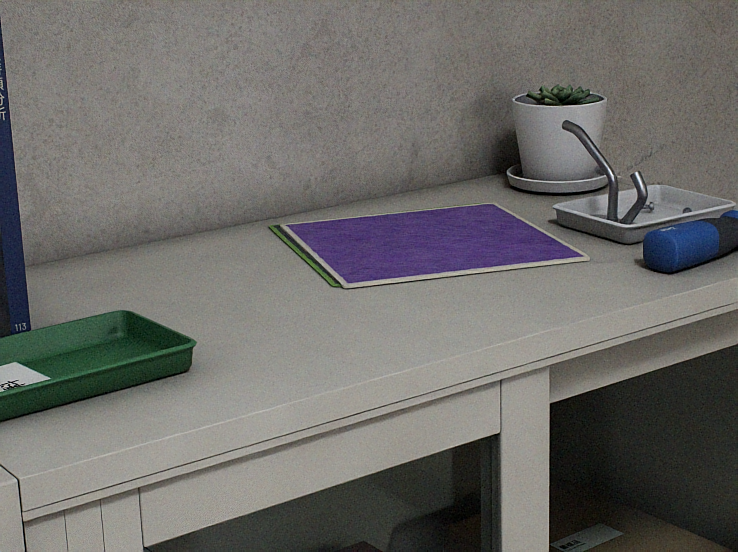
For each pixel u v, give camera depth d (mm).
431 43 1405
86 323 997
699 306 1092
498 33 1451
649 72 1586
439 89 1422
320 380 924
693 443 1414
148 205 1262
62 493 810
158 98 1247
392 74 1386
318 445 915
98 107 1216
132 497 843
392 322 1032
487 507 1044
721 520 1402
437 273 1135
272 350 982
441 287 1110
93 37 1201
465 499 1544
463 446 1527
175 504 862
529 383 1012
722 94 1662
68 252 1227
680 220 1230
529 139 1388
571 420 1553
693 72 1627
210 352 982
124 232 1254
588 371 1071
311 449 913
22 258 974
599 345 1039
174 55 1247
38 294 1125
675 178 1645
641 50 1573
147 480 842
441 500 1524
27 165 1190
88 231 1234
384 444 947
